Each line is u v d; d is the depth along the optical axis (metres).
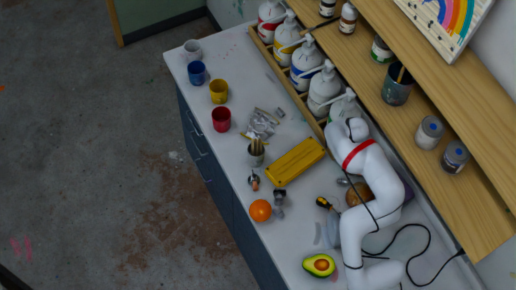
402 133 1.459
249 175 1.874
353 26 1.611
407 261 1.711
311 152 1.877
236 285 2.558
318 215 1.798
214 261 2.621
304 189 1.850
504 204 1.344
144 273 2.574
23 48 3.344
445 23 1.206
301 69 1.918
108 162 2.903
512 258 1.401
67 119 3.047
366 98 1.519
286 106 2.033
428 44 1.269
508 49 1.134
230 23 3.098
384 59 1.566
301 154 1.872
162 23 3.359
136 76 3.224
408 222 1.788
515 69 1.138
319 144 1.897
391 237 1.758
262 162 1.881
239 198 1.842
